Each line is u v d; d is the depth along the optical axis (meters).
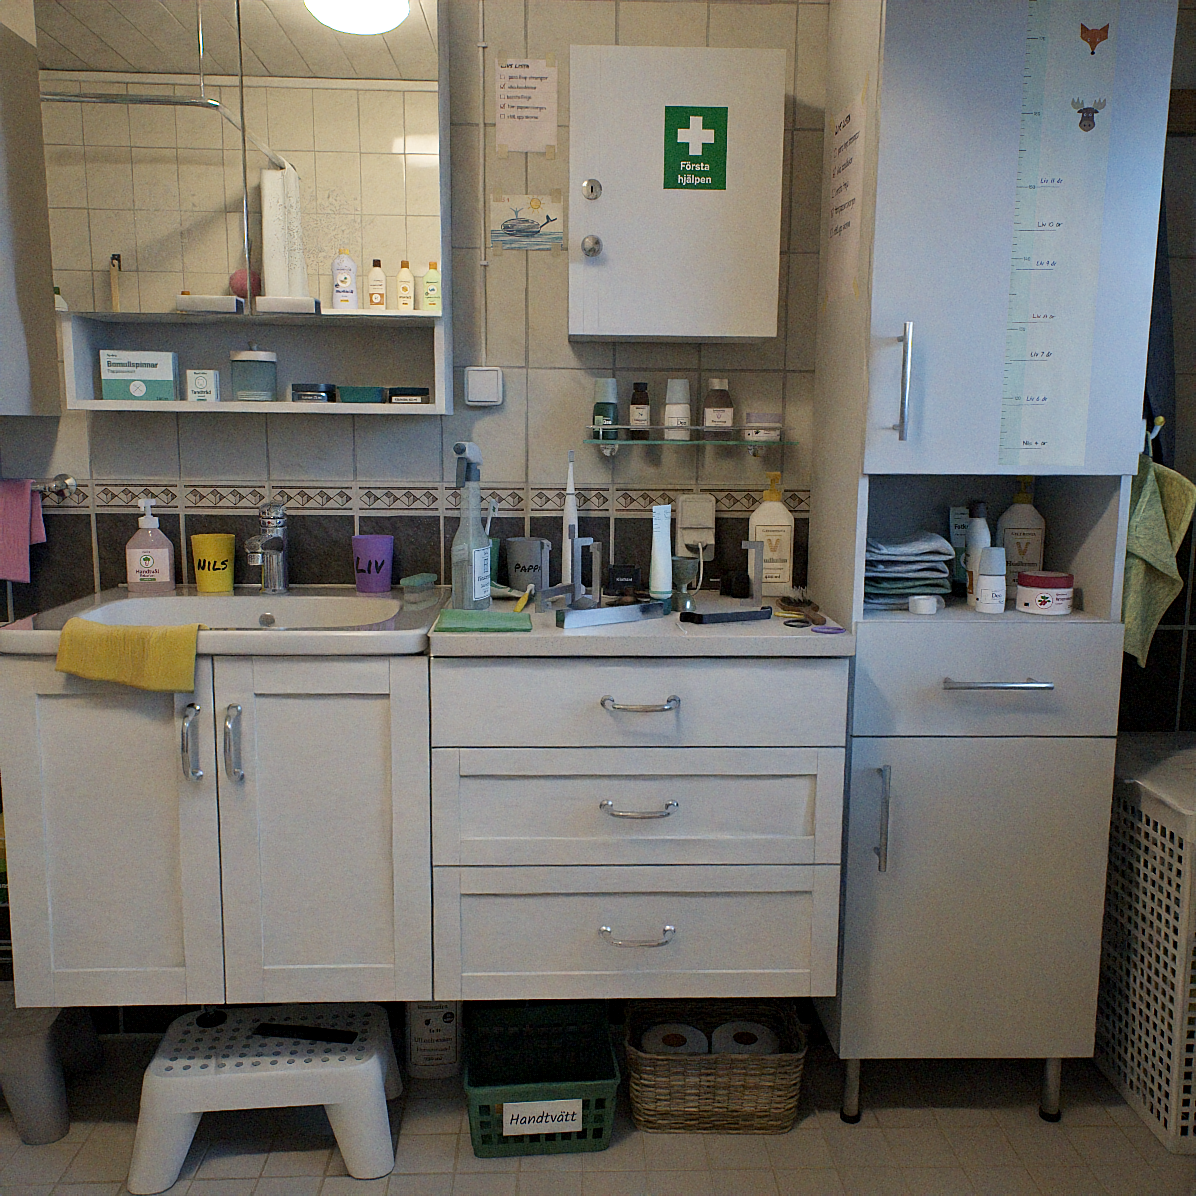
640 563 2.064
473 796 1.661
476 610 1.734
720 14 1.930
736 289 1.842
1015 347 1.684
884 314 1.670
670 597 1.833
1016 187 1.650
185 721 1.583
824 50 1.945
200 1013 1.915
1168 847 1.797
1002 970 1.832
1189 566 2.105
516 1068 2.022
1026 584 1.828
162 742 1.631
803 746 1.671
